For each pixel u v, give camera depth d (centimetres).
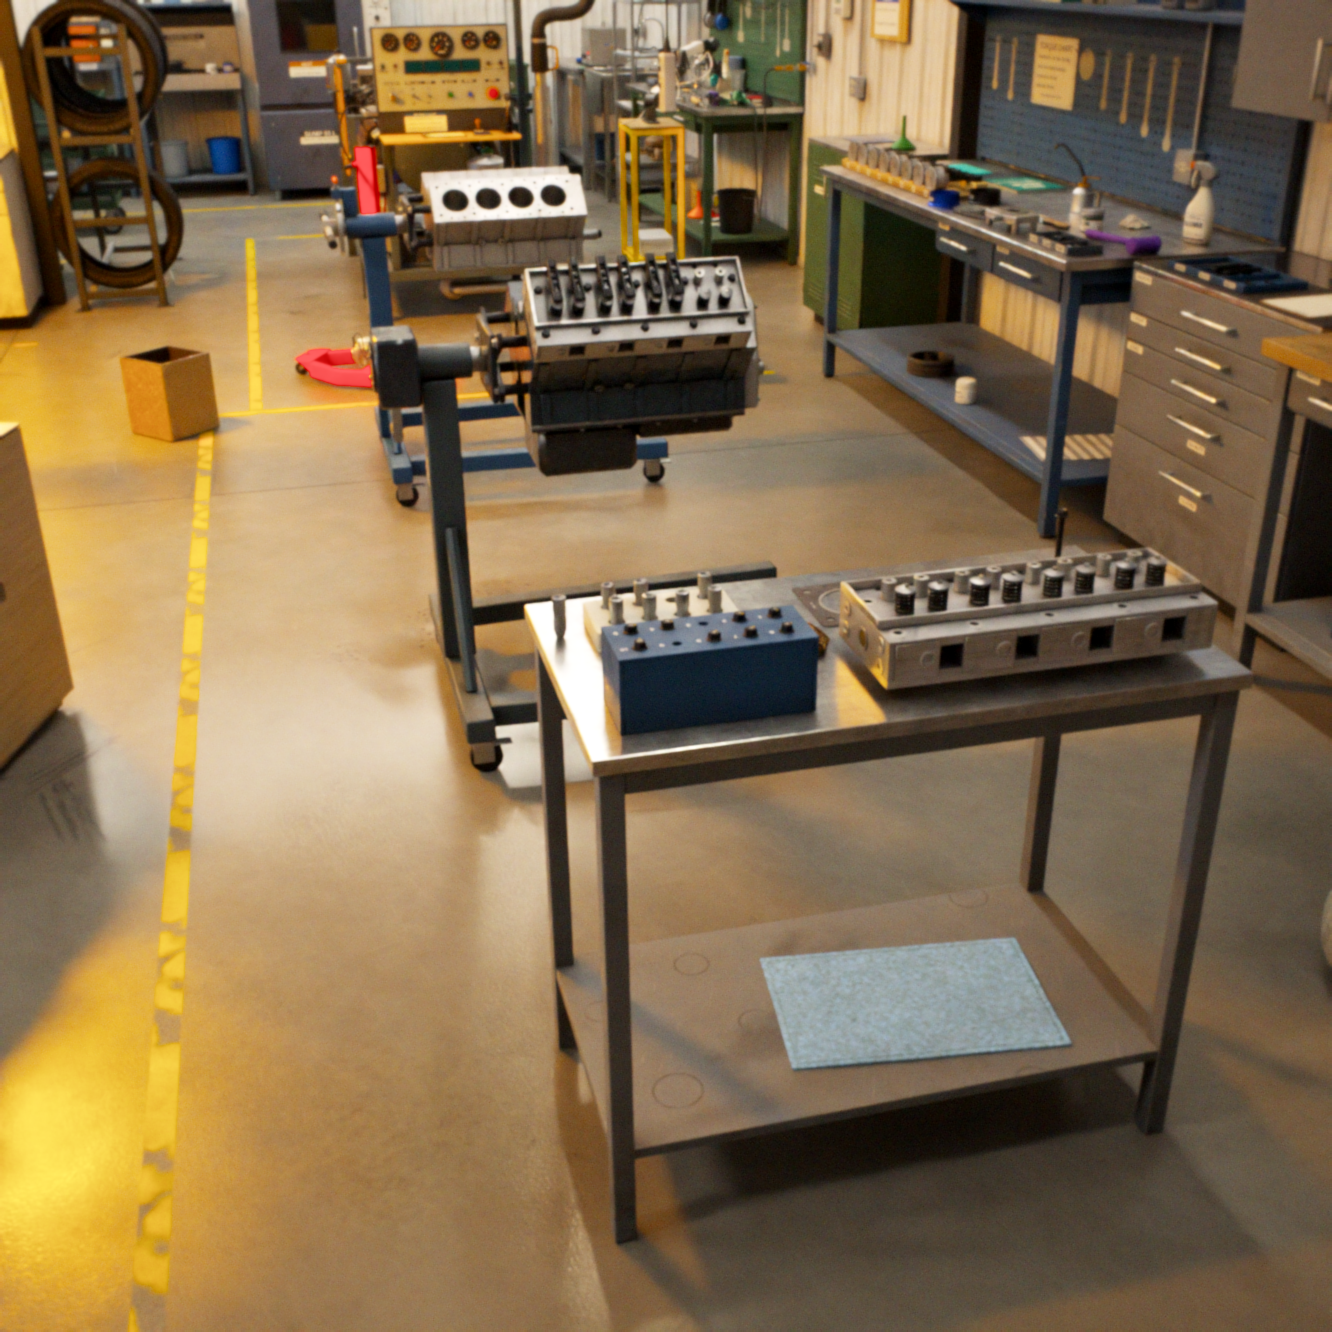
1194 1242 229.4
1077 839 331.5
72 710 393.1
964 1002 252.5
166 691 402.5
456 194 515.3
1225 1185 239.7
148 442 603.6
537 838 334.5
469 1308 219.9
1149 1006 279.8
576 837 334.7
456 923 306.0
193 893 316.8
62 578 475.1
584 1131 252.2
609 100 1107.4
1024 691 207.9
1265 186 470.0
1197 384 428.2
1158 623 210.7
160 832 338.7
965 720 203.4
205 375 608.4
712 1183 241.4
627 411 356.3
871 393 655.3
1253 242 476.8
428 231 528.7
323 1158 247.4
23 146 798.2
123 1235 233.1
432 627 437.9
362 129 851.3
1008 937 269.3
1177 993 237.1
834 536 500.2
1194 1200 236.9
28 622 370.1
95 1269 227.2
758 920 305.7
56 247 825.7
